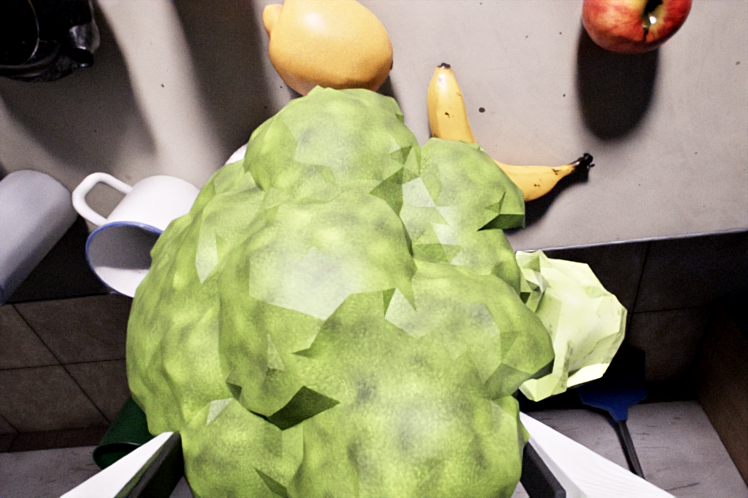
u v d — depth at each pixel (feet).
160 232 1.326
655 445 5.512
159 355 0.361
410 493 0.271
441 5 1.238
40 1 1.066
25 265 1.354
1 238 1.301
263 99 1.382
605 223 1.648
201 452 0.337
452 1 1.232
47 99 1.379
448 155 0.382
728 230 1.669
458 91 1.295
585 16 1.155
